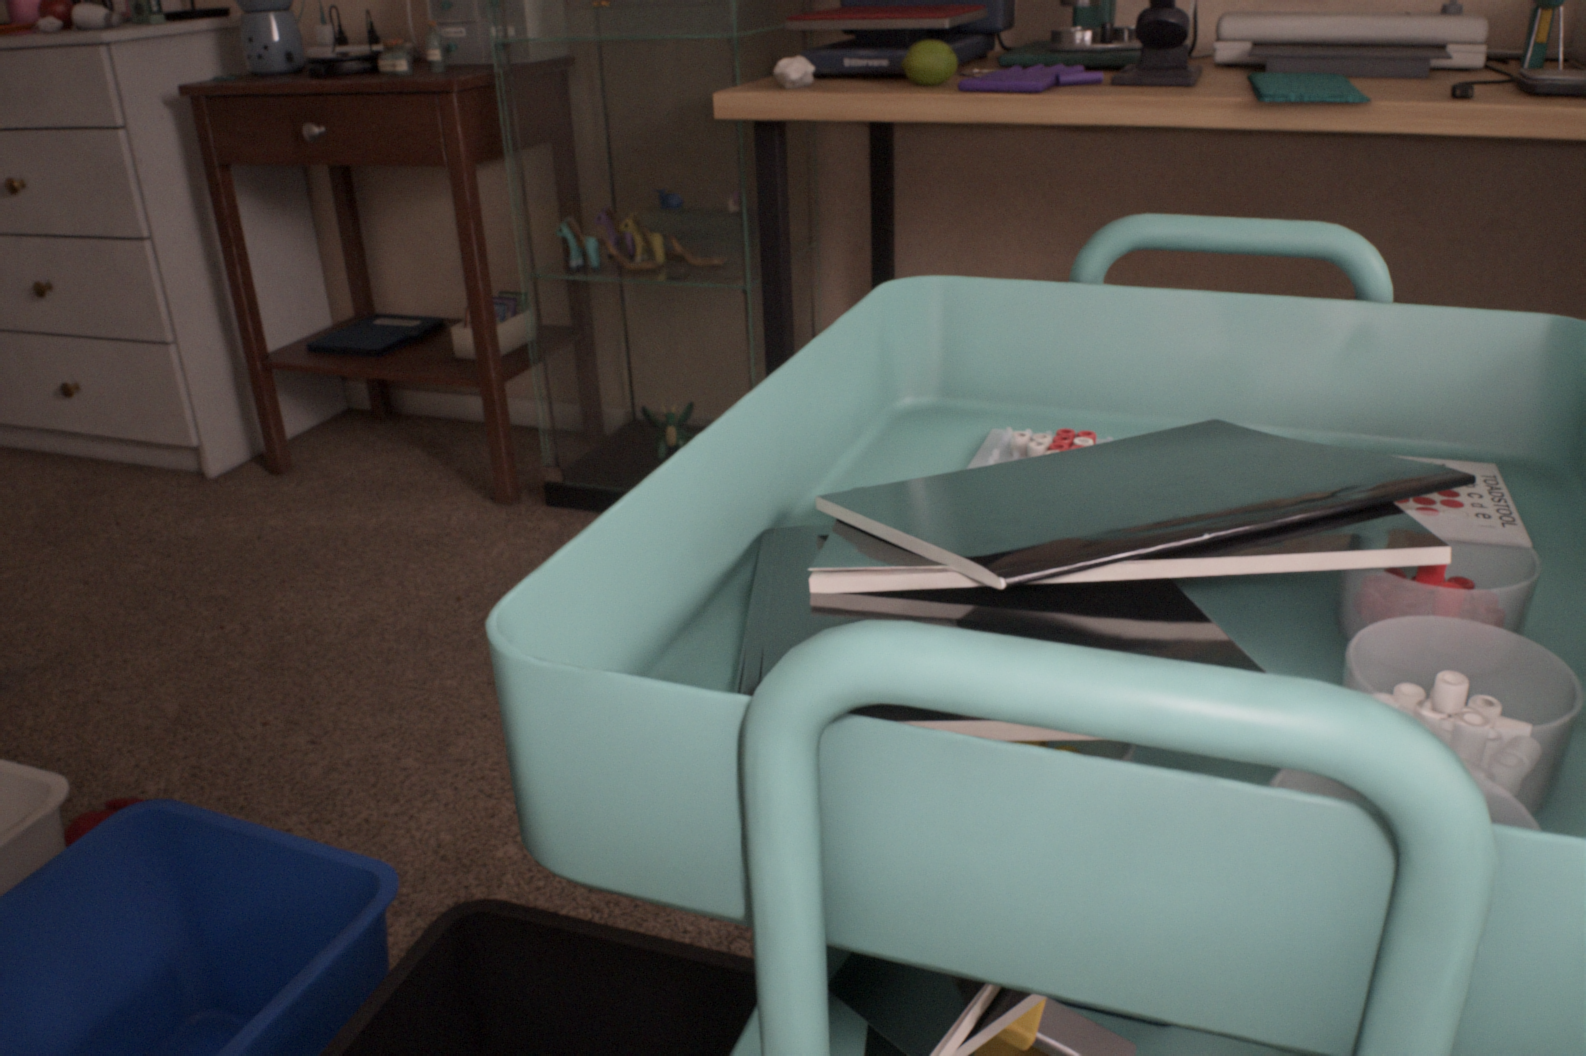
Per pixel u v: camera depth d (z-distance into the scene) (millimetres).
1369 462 502
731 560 505
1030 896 296
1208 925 282
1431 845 232
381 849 1464
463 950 1025
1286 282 2077
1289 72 1632
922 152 2205
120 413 2530
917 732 289
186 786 1588
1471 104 1348
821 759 302
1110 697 244
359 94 2106
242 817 1527
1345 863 263
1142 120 1476
